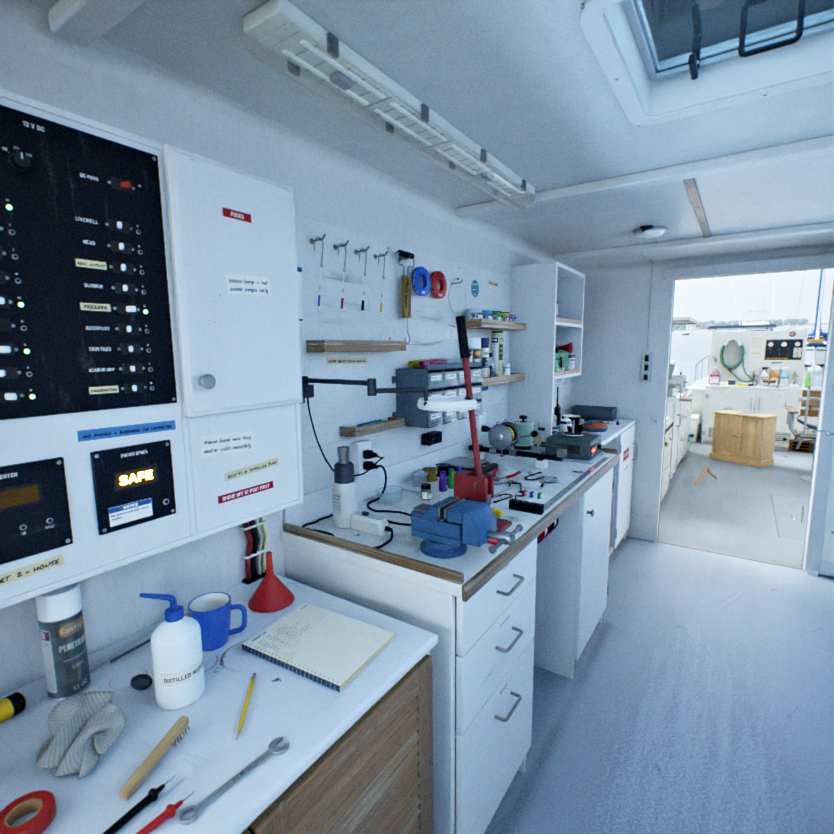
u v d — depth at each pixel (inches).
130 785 26.78
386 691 35.61
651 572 120.60
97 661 38.33
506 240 99.19
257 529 51.55
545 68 39.69
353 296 61.91
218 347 39.01
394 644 40.19
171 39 35.58
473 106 45.81
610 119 48.67
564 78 41.19
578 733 70.44
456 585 42.34
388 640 39.96
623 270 135.57
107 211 32.18
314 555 52.94
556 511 62.00
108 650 39.73
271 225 42.43
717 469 221.23
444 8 32.60
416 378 68.55
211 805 26.09
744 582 115.06
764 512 163.41
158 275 35.26
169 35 35.12
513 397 106.37
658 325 132.39
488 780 51.85
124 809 25.91
